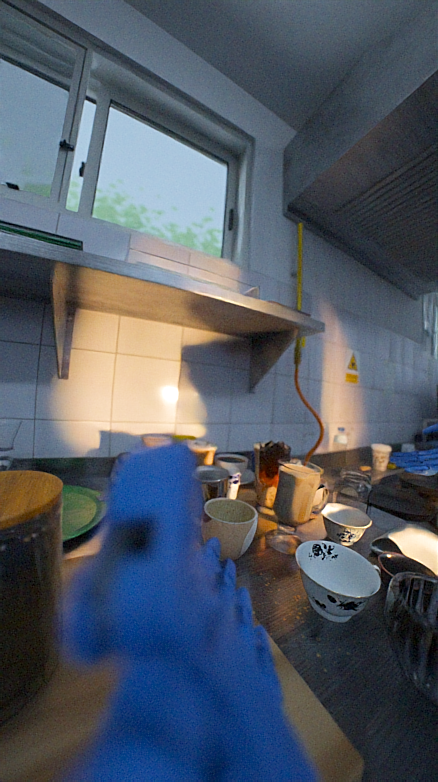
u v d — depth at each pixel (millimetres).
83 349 604
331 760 117
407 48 482
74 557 280
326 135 708
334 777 111
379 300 1280
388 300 1333
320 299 1021
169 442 62
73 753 114
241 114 814
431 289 1379
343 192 788
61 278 414
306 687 156
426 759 126
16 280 422
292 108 865
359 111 600
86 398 610
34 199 544
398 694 161
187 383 740
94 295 496
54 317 439
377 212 850
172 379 718
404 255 1087
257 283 855
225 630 51
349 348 1124
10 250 321
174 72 684
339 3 575
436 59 431
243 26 642
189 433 747
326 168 708
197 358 753
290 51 692
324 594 222
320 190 794
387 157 637
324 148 716
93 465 598
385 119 540
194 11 616
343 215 893
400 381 1412
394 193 758
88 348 608
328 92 795
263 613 238
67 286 450
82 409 606
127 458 56
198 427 761
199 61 725
